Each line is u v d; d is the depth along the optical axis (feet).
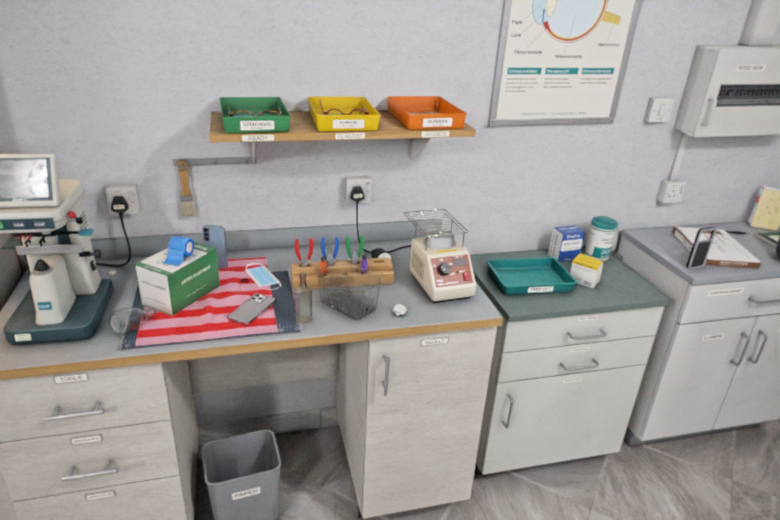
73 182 5.041
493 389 6.702
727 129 7.082
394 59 6.117
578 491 7.388
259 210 6.519
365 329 5.314
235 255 6.505
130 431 5.246
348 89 6.143
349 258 6.565
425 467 6.420
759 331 7.337
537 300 6.434
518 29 6.272
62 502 5.423
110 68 5.516
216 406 7.615
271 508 6.600
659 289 7.231
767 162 7.981
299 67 5.921
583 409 7.141
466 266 5.817
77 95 5.553
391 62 6.123
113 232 6.235
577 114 6.915
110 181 5.986
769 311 7.223
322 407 8.063
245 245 6.613
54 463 5.204
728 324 7.153
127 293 5.688
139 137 5.858
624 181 7.551
